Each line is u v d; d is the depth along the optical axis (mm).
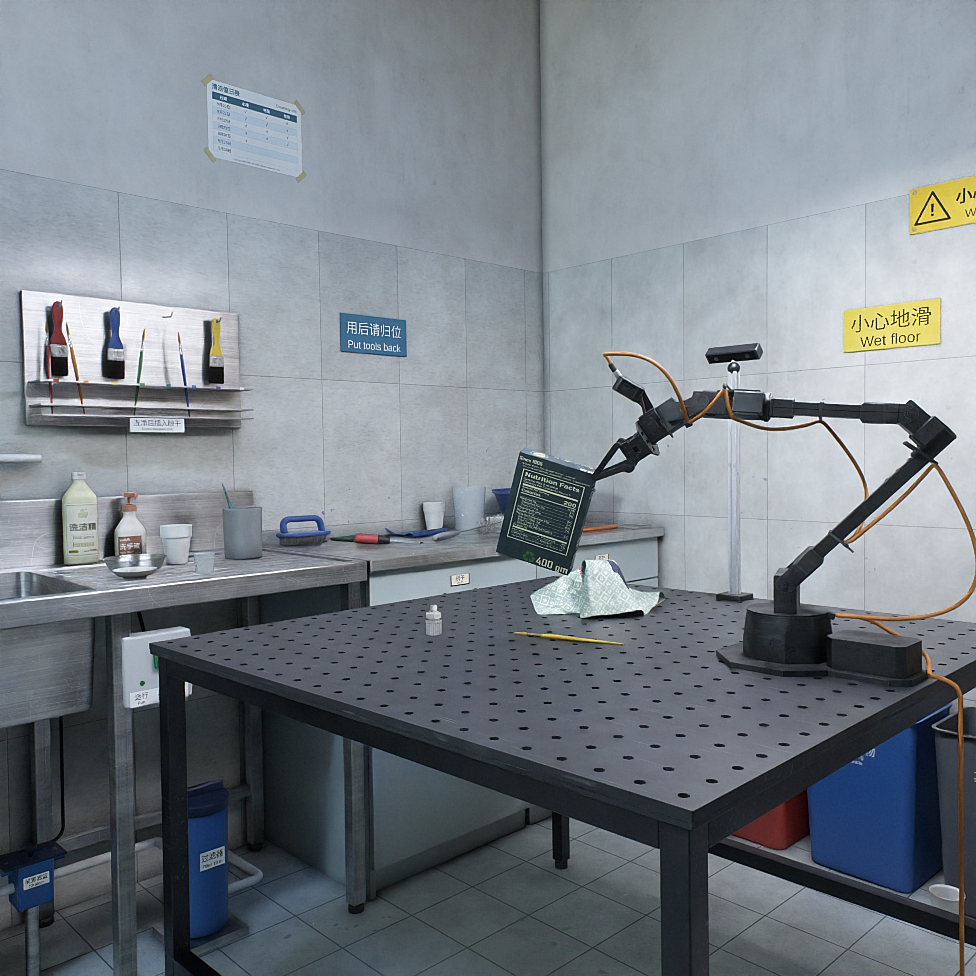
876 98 2492
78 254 2246
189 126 2439
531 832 2643
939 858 2376
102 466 2293
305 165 2689
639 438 1411
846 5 2545
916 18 2412
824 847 2400
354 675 1362
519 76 3308
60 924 2174
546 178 3382
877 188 2498
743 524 2832
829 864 2394
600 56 3178
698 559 2957
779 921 2134
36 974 1922
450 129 3081
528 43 3337
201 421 2460
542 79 3379
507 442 3297
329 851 2380
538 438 3412
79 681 1756
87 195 2259
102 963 2004
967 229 2337
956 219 2351
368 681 1324
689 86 2920
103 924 2169
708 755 983
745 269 2796
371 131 2853
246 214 2558
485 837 2568
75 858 2267
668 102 2980
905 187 2444
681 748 1007
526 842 2576
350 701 1218
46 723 2156
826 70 2591
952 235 2363
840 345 2587
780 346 2721
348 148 2794
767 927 2108
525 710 1163
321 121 2725
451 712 1159
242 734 2577
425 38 2999
